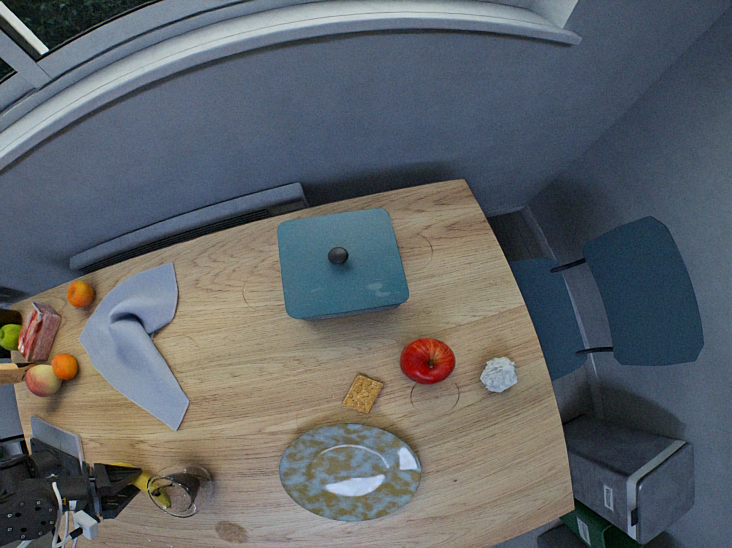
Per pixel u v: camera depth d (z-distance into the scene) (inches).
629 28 10.11
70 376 13.71
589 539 21.16
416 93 17.65
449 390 15.28
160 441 13.77
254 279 17.27
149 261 17.63
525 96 19.11
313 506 12.31
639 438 23.52
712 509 12.11
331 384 15.41
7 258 17.76
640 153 22.39
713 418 15.86
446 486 13.29
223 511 12.32
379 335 16.30
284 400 15.07
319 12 10.36
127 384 14.84
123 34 8.69
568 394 40.62
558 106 20.73
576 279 41.45
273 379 15.45
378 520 12.50
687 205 18.69
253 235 18.18
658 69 13.95
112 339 14.24
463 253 17.83
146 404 14.50
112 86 8.96
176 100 12.66
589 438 30.25
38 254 20.26
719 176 13.89
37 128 8.56
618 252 21.00
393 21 10.26
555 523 31.55
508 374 13.74
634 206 26.26
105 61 9.68
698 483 15.18
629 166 24.77
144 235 23.36
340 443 14.07
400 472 13.30
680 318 14.99
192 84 12.01
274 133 18.65
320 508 12.29
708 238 17.06
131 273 17.34
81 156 12.96
